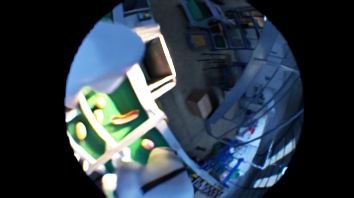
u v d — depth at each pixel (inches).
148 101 16.11
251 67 30.45
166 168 3.96
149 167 3.67
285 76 94.53
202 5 32.55
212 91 88.53
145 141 18.14
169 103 59.92
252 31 46.98
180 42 51.54
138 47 3.10
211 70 79.96
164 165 4.23
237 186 211.20
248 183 190.68
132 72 12.62
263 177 120.55
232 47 59.35
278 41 28.77
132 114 15.31
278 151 135.56
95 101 9.82
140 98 14.91
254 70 29.90
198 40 57.18
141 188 1.99
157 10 29.55
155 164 4.30
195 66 66.05
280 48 35.82
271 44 13.67
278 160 101.79
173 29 44.31
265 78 89.58
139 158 18.98
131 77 12.77
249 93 70.11
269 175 95.62
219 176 74.26
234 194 175.28
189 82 66.35
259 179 137.65
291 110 101.45
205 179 63.07
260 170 189.68
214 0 19.09
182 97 65.72
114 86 4.06
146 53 20.40
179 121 69.71
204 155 122.39
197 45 58.03
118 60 2.15
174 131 68.98
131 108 15.83
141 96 14.95
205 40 61.80
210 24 54.13
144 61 25.29
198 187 60.36
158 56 17.69
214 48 68.73
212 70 80.98
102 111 11.33
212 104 94.27
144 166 3.56
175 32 46.20
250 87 65.96
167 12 34.56
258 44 19.63
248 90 69.54
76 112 5.86
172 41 47.72
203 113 66.76
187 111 72.53
